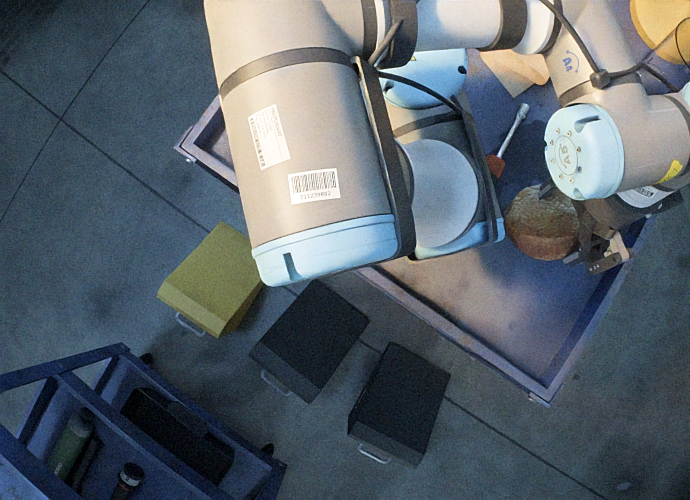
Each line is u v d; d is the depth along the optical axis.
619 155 0.287
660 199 0.398
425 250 0.458
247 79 0.238
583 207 0.500
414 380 1.391
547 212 0.576
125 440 0.975
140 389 1.215
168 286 1.273
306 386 1.260
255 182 0.240
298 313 1.370
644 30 0.638
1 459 0.601
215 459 1.286
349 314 1.433
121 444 0.974
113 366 1.300
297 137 0.232
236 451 1.292
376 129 0.256
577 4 0.292
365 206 0.238
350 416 1.395
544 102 0.645
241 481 1.287
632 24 0.653
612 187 0.301
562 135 0.311
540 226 0.567
